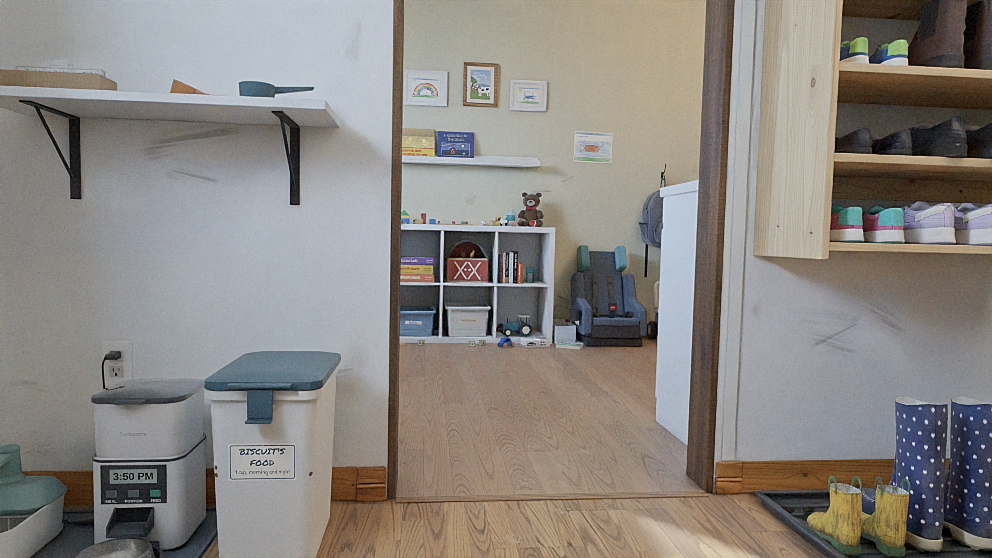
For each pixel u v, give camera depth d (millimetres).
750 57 1726
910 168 1552
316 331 1660
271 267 1638
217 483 1284
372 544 1454
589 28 4596
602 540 1499
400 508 1650
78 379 1607
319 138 1630
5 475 1408
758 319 1783
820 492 1743
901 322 1828
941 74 1465
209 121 1581
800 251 1542
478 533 1520
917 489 1459
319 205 1640
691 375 1902
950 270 1833
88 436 1619
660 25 4647
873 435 1841
